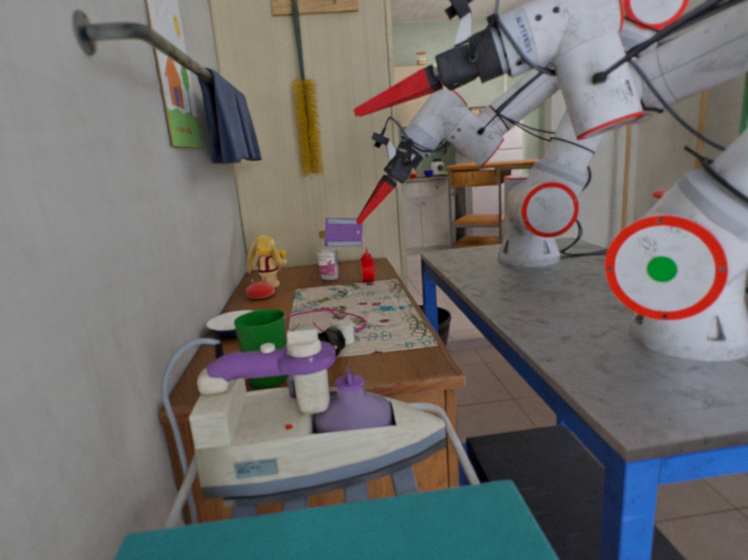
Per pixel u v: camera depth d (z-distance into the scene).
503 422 2.032
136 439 0.577
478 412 2.123
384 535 0.395
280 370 0.469
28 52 0.435
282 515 0.426
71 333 0.460
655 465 0.466
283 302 1.089
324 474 0.465
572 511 1.101
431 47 5.196
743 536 1.371
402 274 1.539
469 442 1.388
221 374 0.470
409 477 0.483
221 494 0.457
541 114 2.602
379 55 1.366
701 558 1.313
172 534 0.414
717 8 0.527
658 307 0.519
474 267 1.175
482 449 1.352
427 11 4.786
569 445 1.338
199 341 0.514
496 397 2.235
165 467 0.658
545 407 2.119
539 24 0.570
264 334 0.657
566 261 1.161
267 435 0.460
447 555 0.371
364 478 0.479
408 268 4.773
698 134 0.566
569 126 0.958
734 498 1.514
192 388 0.703
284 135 1.393
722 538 1.371
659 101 0.587
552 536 1.036
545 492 1.167
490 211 5.041
